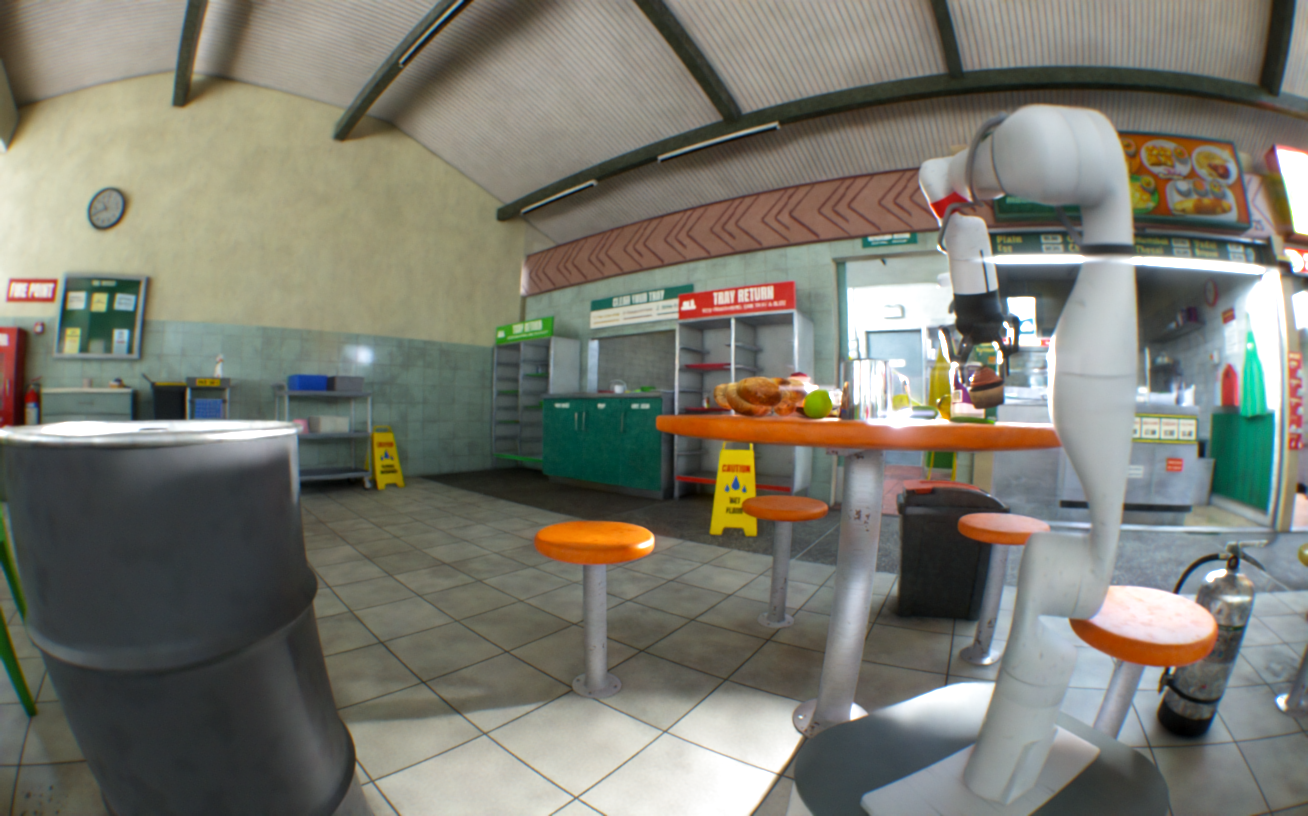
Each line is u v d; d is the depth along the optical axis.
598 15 2.768
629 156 4.158
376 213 4.188
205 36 1.875
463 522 2.954
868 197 3.347
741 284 4.105
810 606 1.717
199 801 0.246
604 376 7.193
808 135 3.597
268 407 3.471
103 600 0.223
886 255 3.375
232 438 0.365
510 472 5.435
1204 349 2.510
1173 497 2.026
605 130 4.066
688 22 2.730
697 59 2.943
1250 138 1.110
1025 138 0.262
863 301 6.737
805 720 0.978
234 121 2.738
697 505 3.772
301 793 0.370
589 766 0.839
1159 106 1.615
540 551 1.077
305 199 3.536
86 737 0.179
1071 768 0.337
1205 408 2.540
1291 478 1.152
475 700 1.050
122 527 0.249
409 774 0.727
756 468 3.988
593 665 1.150
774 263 3.906
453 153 4.626
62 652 0.178
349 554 2.078
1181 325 2.740
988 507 1.383
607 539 1.127
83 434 0.218
